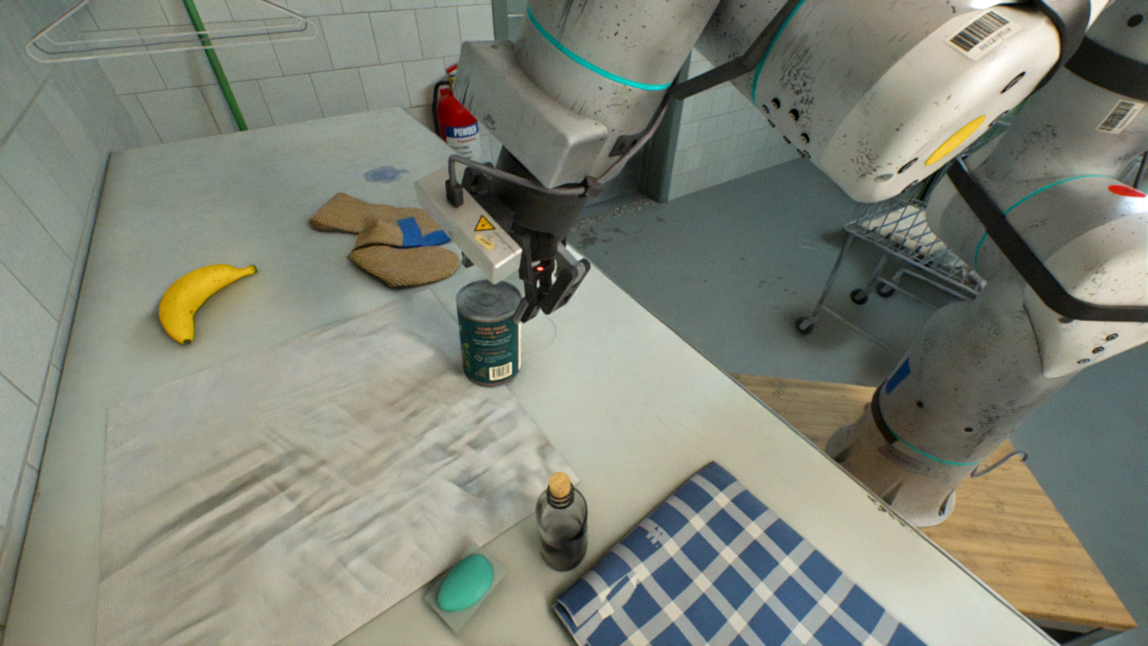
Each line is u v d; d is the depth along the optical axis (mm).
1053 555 569
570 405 500
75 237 700
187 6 1231
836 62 225
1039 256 388
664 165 2648
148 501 410
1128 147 377
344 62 1528
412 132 1127
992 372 450
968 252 464
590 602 343
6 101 665
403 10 1539
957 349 468
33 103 748
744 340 1892
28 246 572
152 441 457
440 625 343
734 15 260
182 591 356
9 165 605
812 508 416
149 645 330
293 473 433
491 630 341
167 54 1290
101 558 374
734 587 361
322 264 695
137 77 1282
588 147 265
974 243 452
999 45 194
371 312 610
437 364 541
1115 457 1497
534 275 398
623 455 454
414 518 402
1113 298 357
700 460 451
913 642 335
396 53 1596
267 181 909
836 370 1772
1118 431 1575
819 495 425
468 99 283
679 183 2800
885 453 576
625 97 261
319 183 905
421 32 1603
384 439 462
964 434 499
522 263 390
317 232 765
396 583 363
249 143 1058
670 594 357
